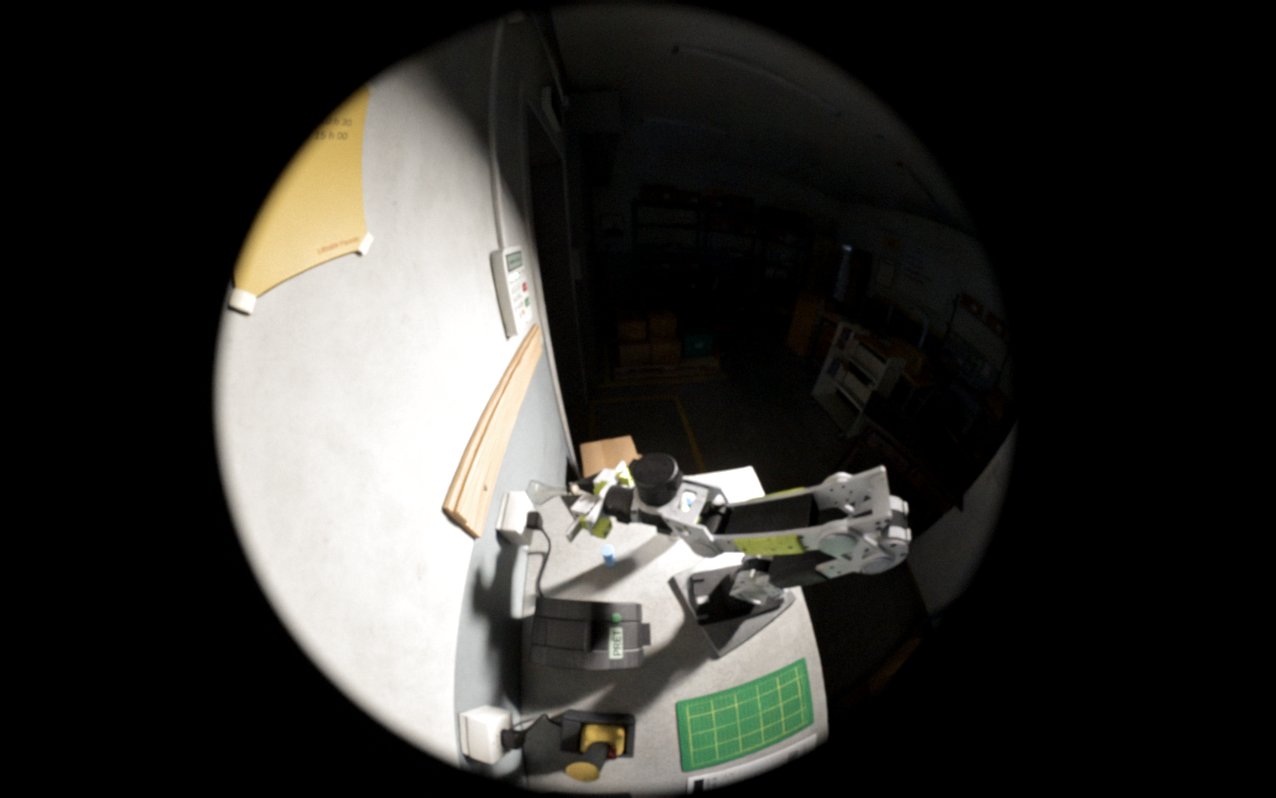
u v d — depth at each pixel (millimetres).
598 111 976
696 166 2929
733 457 1799
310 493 76
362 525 122
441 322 279
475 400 377
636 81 923
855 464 1546
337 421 117
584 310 2007
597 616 305
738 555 471
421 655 109
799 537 190
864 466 1504
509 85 245
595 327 3430
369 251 132
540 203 1279
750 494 613
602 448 1118
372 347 160
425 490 226
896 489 1212
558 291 1685
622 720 173
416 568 172
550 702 220
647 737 150
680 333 2699
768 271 3744
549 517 592
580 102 910
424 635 132
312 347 89
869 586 730
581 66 678
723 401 2351
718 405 2306
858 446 1093
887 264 2338
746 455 1802
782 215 3064
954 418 1191
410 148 121
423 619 145
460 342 332
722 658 288
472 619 229
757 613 348
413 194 165
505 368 514
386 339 179
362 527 121
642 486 300
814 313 2449
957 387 1088
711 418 2167
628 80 910
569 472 1203
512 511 410
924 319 1689
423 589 168
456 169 228
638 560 499
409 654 96
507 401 468
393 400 192
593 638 272
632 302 4541
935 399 1771
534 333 689
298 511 59
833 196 2765
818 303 2347
